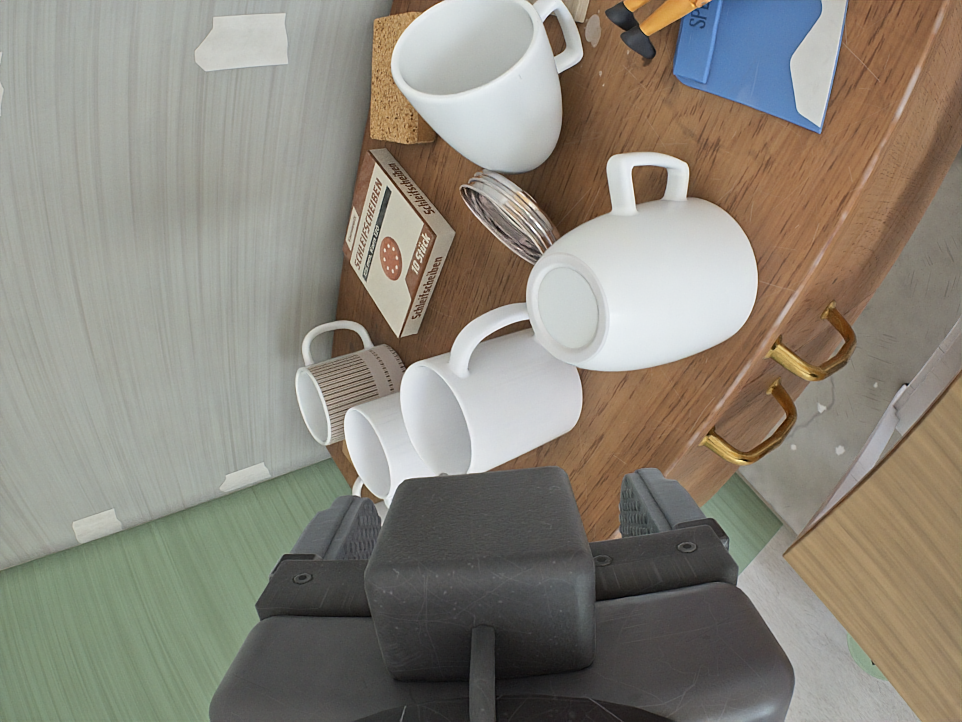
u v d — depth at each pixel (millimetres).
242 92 428
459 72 320
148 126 390
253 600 697
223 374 643
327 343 725
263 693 73
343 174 562
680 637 79
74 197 382
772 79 227
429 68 302
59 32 278
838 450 938
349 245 567
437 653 74
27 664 484
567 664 75
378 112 450
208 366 619
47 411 491
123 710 509
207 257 523
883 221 368
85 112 341
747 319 280
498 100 256
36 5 248
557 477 99
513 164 319
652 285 225
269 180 511
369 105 521
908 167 317
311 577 110
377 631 75
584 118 327
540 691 72
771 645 73
